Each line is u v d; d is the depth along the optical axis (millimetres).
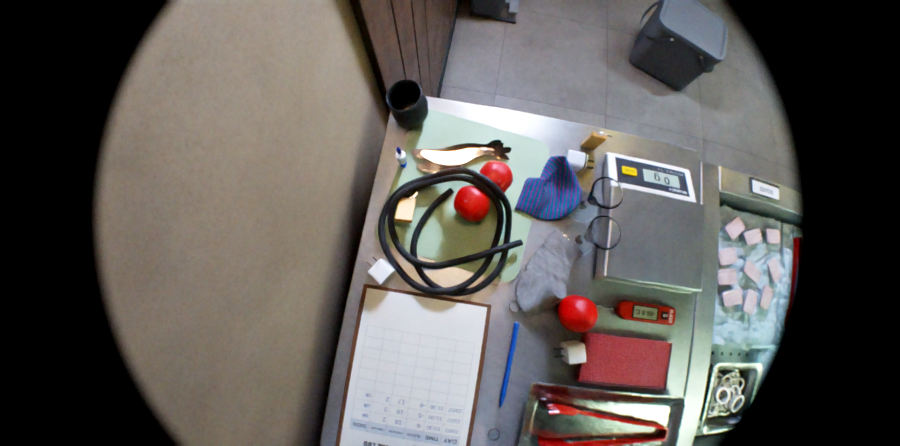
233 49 224
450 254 541
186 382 226
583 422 492
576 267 544
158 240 189
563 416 494
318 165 424
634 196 512
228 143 244
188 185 210
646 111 1588
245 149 268
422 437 487
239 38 227
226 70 223
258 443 355
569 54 1643
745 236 615
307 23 320
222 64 217
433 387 502
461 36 1653
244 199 280
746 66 1675
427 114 560
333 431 490
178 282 212
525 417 478
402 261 543
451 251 542
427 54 1015
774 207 600
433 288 517
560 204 556
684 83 1540
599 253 529
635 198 511
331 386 503
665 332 524
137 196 167
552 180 559
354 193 596
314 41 344
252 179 287
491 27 1667
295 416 470
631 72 1631
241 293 296
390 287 535
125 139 150
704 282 560
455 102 598
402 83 534
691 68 1428
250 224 295
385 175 570
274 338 376
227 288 273
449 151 568
